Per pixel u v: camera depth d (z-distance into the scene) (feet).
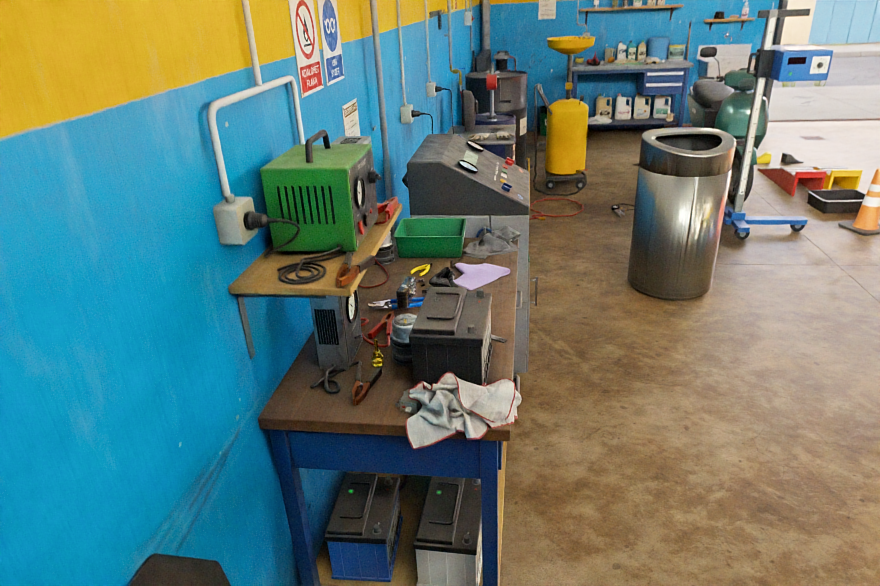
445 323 4.701
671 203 11.308
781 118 27.631
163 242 3.488
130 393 3.219
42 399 2.629
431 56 13.044
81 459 2.869
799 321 11.233
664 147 11.078
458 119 18.418
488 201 8.221
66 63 2.730
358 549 5.600
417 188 8.269
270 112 4.910
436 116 13.927
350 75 7.108
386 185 8.543
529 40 25.793
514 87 18.134
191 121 3.756
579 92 26.448
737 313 11.603
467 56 20.797
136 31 3.213
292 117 5.373
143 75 3.278
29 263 2.546
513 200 8.170
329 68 6.316
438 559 5.487
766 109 16.546
